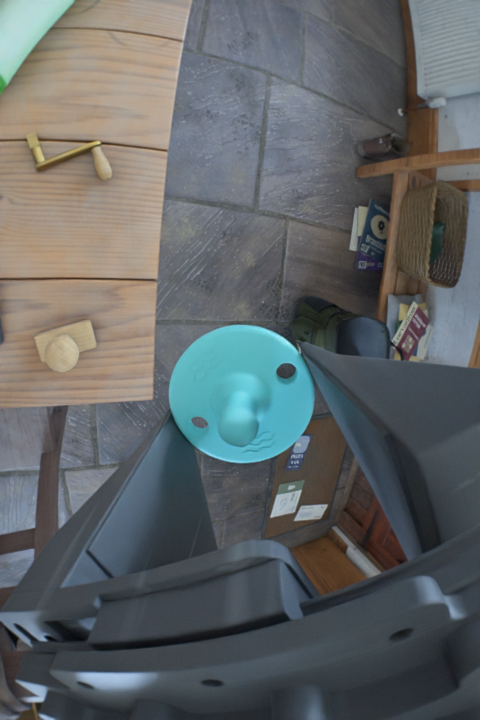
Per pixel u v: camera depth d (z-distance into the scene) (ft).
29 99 0.752
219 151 3.290
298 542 6.206
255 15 2.758
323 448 5.468
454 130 3.468
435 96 3.386
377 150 3.696
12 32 0.494
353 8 3.081
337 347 4.316
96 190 0.959
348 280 4.583
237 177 3.476
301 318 4.067
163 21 0.801
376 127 3.949
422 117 3.837
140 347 1.199
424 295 4.272
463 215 3.472
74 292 1.039
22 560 3.828
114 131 0.911
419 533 0.165
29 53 0.674
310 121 3.558
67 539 0.201
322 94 3.489
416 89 3.767
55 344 0.858
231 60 2.931
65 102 0.807
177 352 3.876
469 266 3.716
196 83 2.902
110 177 0.931
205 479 4.665
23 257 0.931
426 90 3.367
